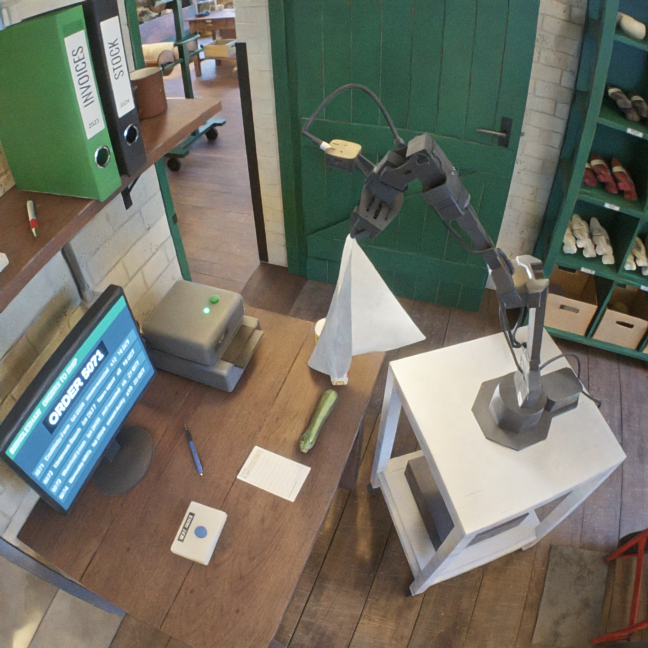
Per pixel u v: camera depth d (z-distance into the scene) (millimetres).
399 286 2402
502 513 897
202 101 891
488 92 1567
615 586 1332
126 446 1015
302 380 1157
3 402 798
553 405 1031
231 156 3623
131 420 1083
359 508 1695
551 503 1632
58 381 733
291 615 1411
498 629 1309
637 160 1589
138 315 1214
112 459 988
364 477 1785
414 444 1875
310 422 1074
